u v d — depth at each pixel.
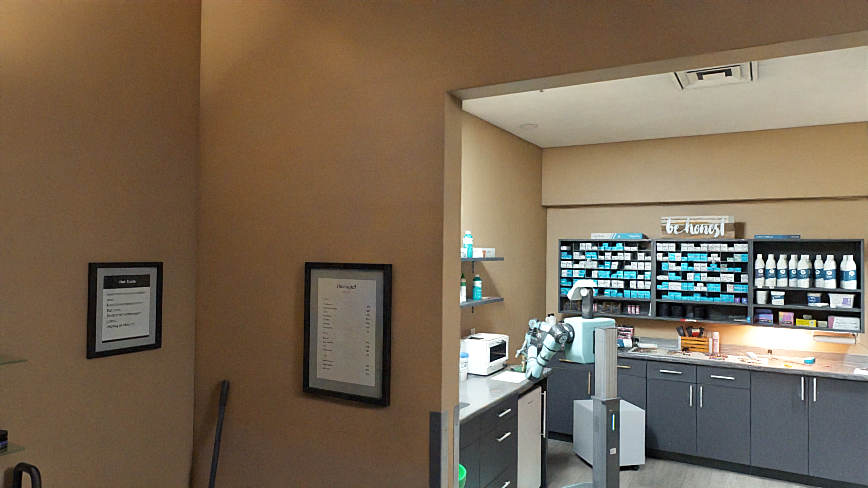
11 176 1.776
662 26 1.473
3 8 1.757
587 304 3.649
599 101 4.148
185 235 2.310
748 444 4.643
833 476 4.358
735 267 5.239
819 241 4.769
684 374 4.892
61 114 1.902
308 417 2.036
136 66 2.130
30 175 1.822
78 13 1.949
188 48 2.322
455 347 1.847
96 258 2.002
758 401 4.615
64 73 1.910
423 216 1.817
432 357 1.789
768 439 4.575
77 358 1.947
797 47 1.371
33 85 1.829
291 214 2.099
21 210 1.800
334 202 1.999
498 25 1.703
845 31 1.280
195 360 2.344
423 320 1.808
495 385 3.814
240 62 2.252
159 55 2.211
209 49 2.345
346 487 1.944
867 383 4.268
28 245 1.817
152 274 2.173
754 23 1.370
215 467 2.182
